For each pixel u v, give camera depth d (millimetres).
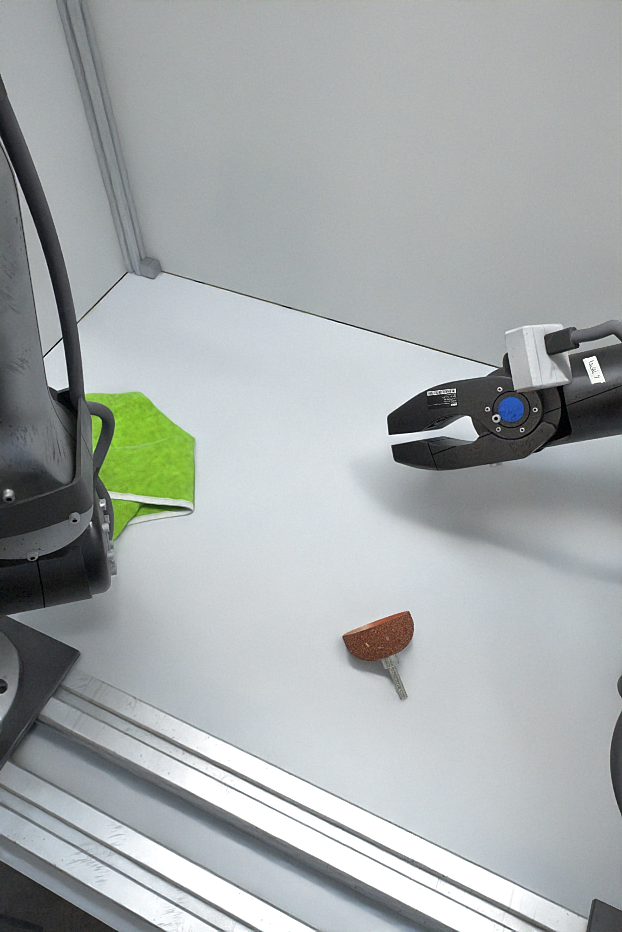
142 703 494
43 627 575
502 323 707
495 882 422
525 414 497
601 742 510
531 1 495
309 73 603
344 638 532
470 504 642
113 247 827
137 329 801
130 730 489
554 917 410
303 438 695
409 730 518
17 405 292
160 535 628
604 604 577
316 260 750
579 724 518
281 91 626
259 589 592
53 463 310
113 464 645
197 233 796
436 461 532
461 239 657
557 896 451
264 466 674
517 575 596
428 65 556
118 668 552
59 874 465
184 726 483
